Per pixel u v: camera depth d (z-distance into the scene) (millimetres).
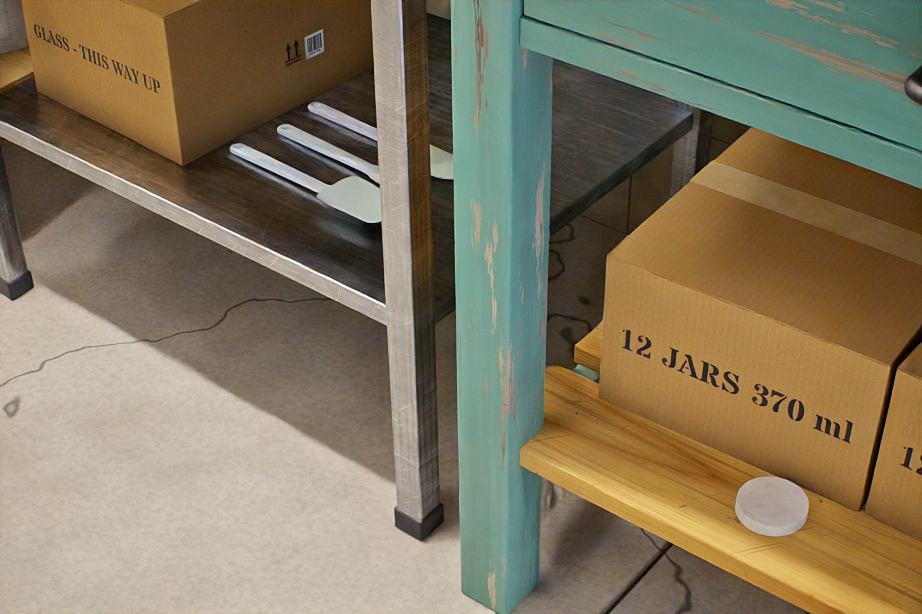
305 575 1532
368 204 1560
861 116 937
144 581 1525
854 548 1247
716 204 1379
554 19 1065
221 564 1545
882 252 1313
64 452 1689
